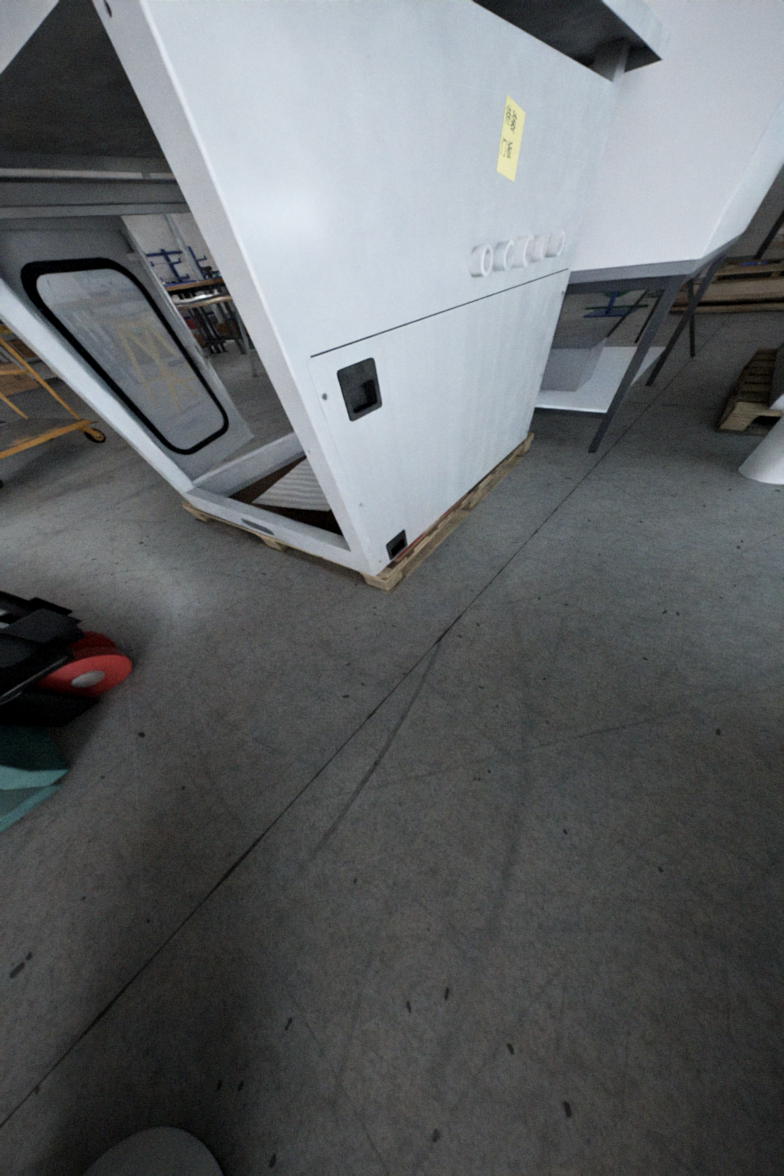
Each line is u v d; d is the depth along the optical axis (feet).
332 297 1.291
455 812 1.911
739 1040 1.292
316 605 3.196
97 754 2.390
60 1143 1.297
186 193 0.936
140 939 1.681
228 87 0.808
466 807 1.922
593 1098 1.240
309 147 0.995
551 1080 1.276
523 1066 1.304
